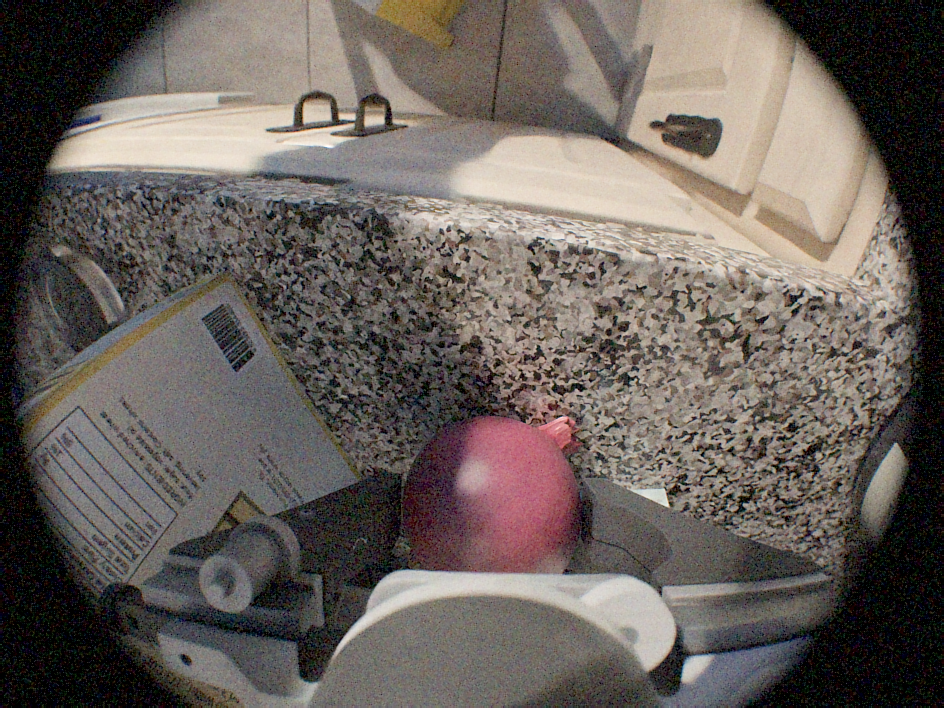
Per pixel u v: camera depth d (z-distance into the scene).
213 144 0.275
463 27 0.804
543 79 0.836
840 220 0.186
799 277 0.139
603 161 0.406
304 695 0.058
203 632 0.070
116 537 0.105
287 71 0.902
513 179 0.238
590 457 0.194
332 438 0.216
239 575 0.070
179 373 0.139
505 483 0.133
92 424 0.107
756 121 0.261
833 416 0.158
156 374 0.130
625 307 0.149
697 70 0.376
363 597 0.241
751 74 0.263
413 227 0.146
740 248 0.258
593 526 0.139
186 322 0.145
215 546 0.093
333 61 0.878
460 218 0.148
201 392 0.146
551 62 0.815
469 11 0.785
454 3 0.678
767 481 0.184
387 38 0.837
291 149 0.267
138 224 0.165
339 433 0.215
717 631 0.068
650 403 0.171
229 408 0.157
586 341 0.160
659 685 0.066
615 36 0.765
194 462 0.138
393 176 0.227
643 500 0.131
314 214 0.150
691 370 0.158
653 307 0.147
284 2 0.815
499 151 0.390
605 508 0.134
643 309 0.148
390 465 0.223
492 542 0.128
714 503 0.198
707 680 0.059
